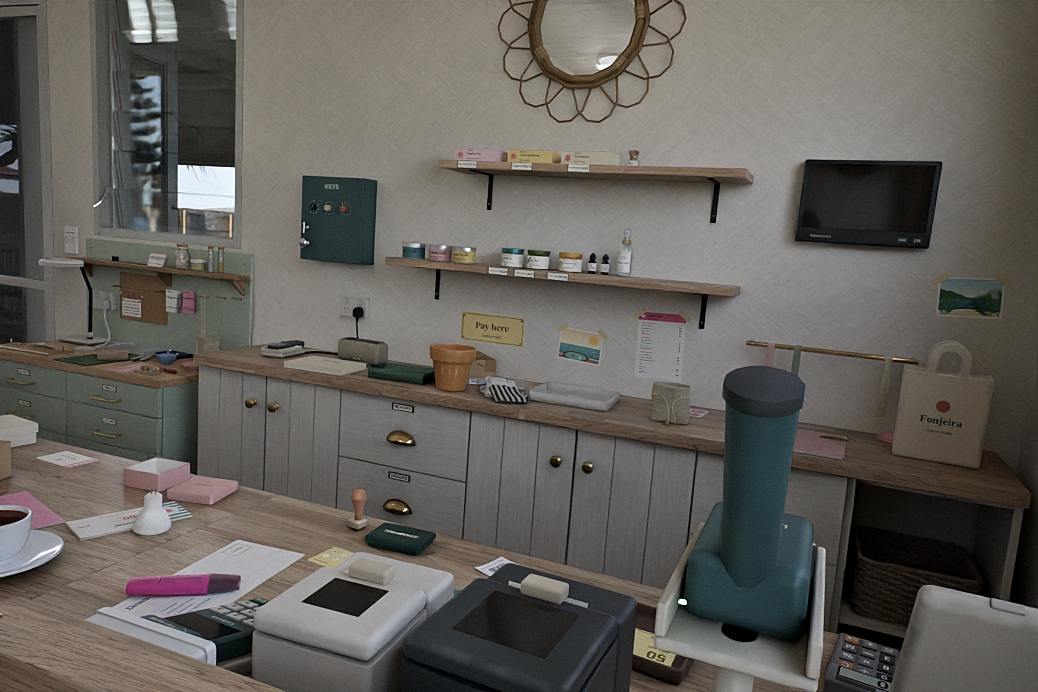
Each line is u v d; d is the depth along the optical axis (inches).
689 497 77.47
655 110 89.35
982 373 79.12
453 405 86.30
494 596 26.16
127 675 19.99
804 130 83.28
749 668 15.87
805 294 84.96
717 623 17.42
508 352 100.18
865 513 84.17
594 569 82.47
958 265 78.94
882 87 79.97
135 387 103.32
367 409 92.09
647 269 91.68
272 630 25.13
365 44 103.81
